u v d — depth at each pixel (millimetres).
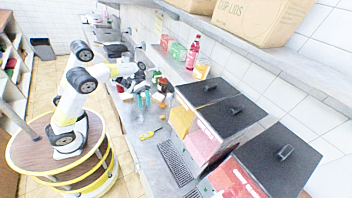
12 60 2157
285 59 444
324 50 496
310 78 381
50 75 2663
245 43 506
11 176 1290
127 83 1144
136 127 1127
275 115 696
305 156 507
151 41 1669
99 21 2507
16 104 1945
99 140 985
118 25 2137
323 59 505
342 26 447
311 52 527
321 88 368
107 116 2227
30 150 847
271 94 685
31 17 2596
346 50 454
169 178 891
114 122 2170
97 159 1096
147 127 1148
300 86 584
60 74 2742
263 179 408
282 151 467
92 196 1303
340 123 509
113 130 2063
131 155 1843
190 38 1072
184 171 907
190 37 1069
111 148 1414
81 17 2593
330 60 491
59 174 972
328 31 476
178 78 1379
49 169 795
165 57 1058
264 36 464
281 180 417
